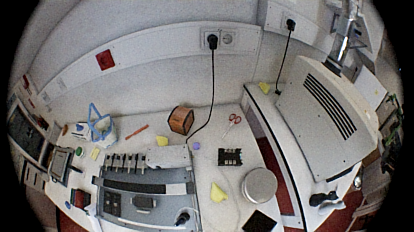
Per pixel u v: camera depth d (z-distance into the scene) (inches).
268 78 24.10
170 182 14.93
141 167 15.70
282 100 16.52
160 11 11.58
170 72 19.87
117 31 11.66
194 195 13.70
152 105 24.99
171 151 15.55
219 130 22.93
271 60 20.45
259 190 12.35
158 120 24.73
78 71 11.14
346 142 5.07
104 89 18.65
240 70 21.76
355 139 3.89
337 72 8.94
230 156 17.80
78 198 7.66
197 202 12.98
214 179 16.34
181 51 14.68
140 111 25.67
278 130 15.62
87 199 9.21
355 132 3.99
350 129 4.69
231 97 27.12
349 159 4.22
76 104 18.42
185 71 20.29
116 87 19.27
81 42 9.61
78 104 18.69
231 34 13.25
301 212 6.95
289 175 11.14
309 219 5.51
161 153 15.25
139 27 12.54
